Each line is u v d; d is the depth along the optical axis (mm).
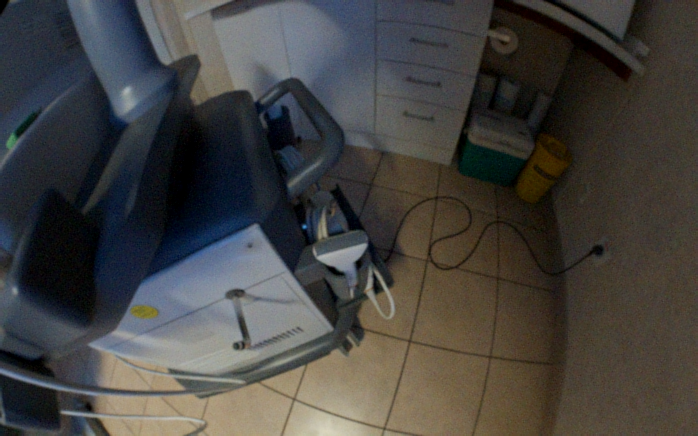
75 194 95
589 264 562
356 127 1075
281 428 561
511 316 714
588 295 531
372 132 1075
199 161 228
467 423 544
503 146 836
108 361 596
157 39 1006
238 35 734
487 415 548
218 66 1443
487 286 780
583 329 505
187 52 1275
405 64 737
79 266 55
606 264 472
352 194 1016
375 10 579
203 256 184
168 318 223
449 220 932
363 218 950
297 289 312
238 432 541
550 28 565
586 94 574
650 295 261
